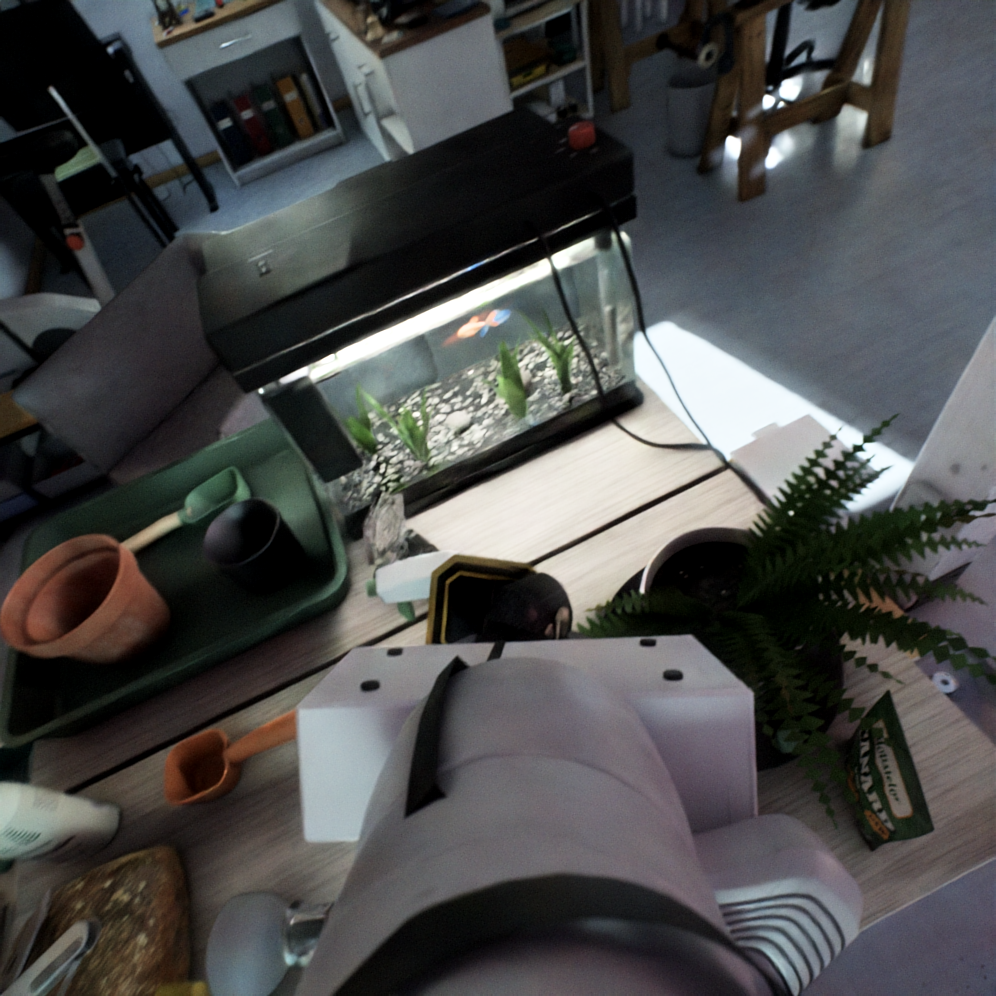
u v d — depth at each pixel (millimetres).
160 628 775
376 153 3552
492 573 325
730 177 2607
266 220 725
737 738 174
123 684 759
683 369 2003
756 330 2036
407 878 82
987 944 1061
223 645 694
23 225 3672
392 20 2538
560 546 746
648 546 719
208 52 3197
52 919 538
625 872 81
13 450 2191
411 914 75
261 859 606
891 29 2267
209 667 739
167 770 636
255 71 3758
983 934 1069
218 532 778
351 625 743
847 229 2240
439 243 567
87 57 2194
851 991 1060
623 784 109
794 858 143
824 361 1894
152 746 705
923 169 2347
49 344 2262
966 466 1052
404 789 114
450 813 95
